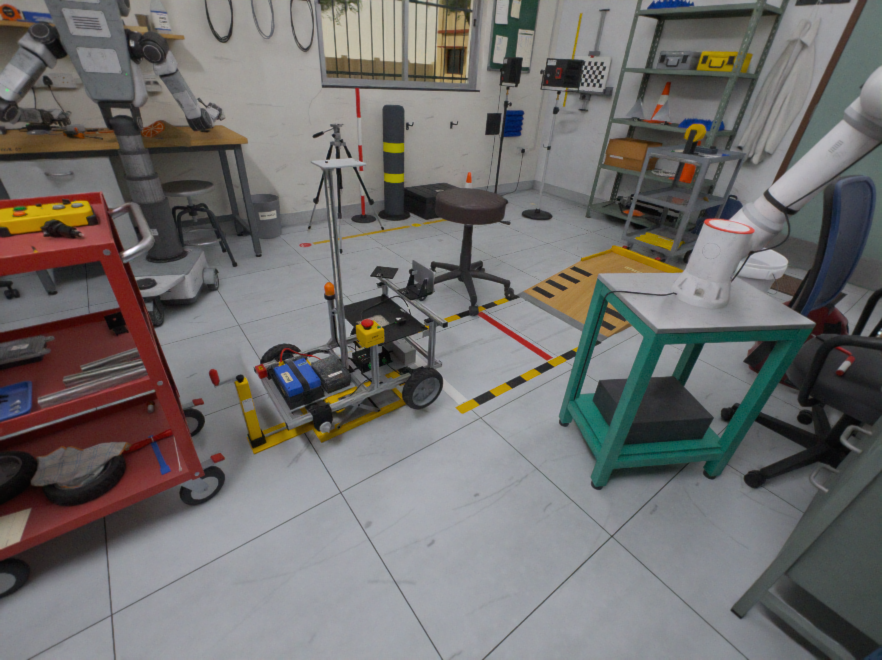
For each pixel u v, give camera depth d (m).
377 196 3.801
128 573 1.079
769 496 1.391
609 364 1.988
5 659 0.915
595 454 1.357
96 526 1.180
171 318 2.124
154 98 2.562
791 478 1.461
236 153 2.475
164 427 1.285
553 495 1.349
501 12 3.689
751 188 3.281
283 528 1.205
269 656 0.945
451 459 1.451
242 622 0.999
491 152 4.375
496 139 4.335
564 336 2.181
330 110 3.214
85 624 0.978
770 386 1.209
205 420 1.544
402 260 2.923
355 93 3.128
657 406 1.372
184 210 2.458
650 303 1.144
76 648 0.938
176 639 0.963
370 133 3.490
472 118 4.036
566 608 1.064
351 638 0.983
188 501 1.206
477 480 1.383
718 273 1.099
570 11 4.034
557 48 4.250
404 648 0.972
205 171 2.900
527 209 4.206
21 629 0.963
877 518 0.797
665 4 3.096
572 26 4.060
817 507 0.937
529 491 1.357
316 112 3.160
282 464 1.395
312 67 3.005
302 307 2.291
